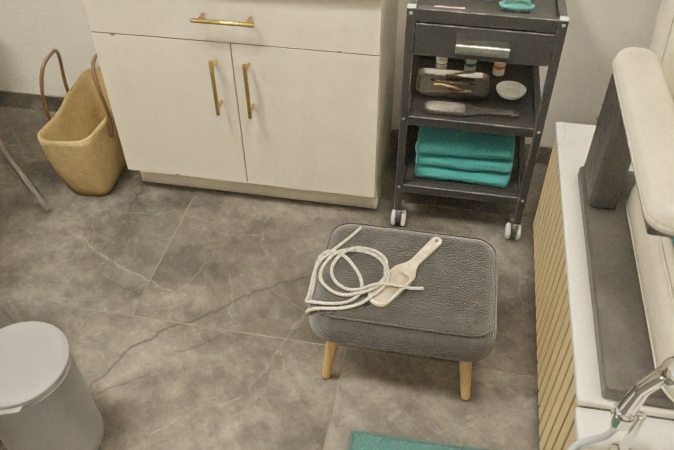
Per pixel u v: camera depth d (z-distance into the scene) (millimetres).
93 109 2341
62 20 2305
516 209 1963
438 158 1958
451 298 1492
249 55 1785
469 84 1940
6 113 2576
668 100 1183
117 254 2016
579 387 1184
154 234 2079
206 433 1582
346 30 1684
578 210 1524
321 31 1699
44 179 2279
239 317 1838
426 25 1629
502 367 1713
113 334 1797
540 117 1739
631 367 1171
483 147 1903
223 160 2052
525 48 1621
